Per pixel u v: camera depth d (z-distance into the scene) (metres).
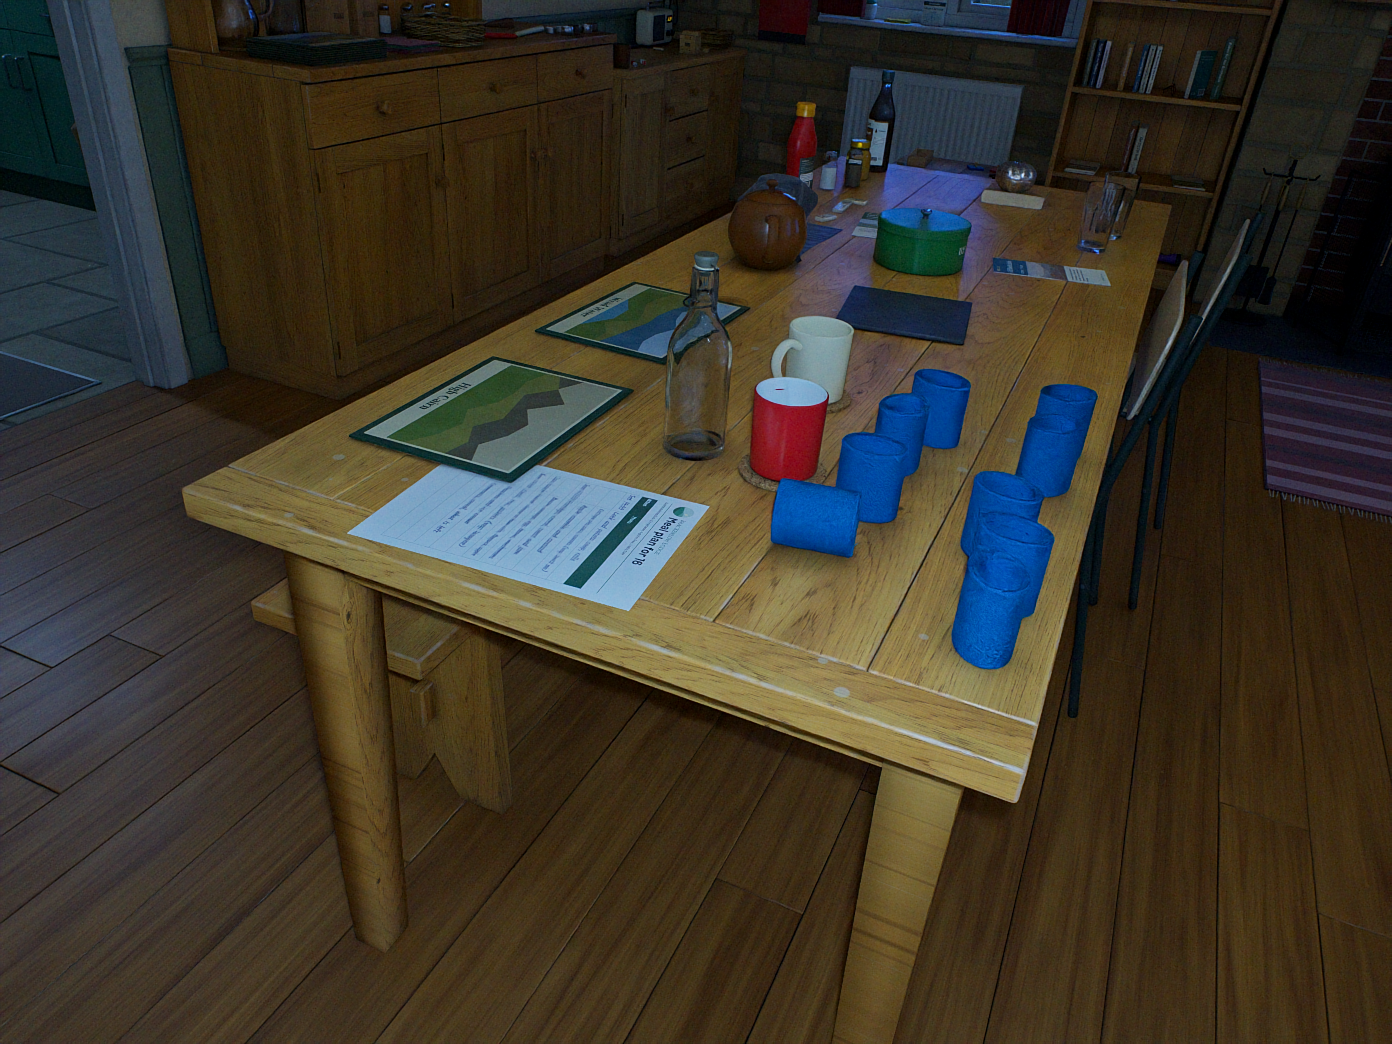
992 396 1.397
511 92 3.364
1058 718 2.000
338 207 2.793
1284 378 3.692
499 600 0.924
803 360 1.290
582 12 4.468
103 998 1.379
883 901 0.997
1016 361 1.519
